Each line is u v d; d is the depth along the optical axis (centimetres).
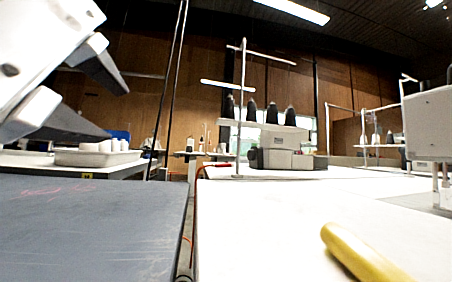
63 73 346.1
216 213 19.2
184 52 440.3
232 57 455.4
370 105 659.1
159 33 424.4
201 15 435.5
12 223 13.8
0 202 17.6
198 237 13.6
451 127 19.5
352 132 492.5
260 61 510.7
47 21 6.8
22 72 5.5
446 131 20.1
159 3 391.0
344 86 619.5
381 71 718.2
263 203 24.1
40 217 16.1
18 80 5.3
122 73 252.9
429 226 15.9
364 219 18.6
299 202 25.3
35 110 6.4
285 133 76.5
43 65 6.4
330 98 587.0
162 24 387.9
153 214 21.1
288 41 518.3
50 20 7.0
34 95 6.6
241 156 449.9
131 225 17.5
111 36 387.0
